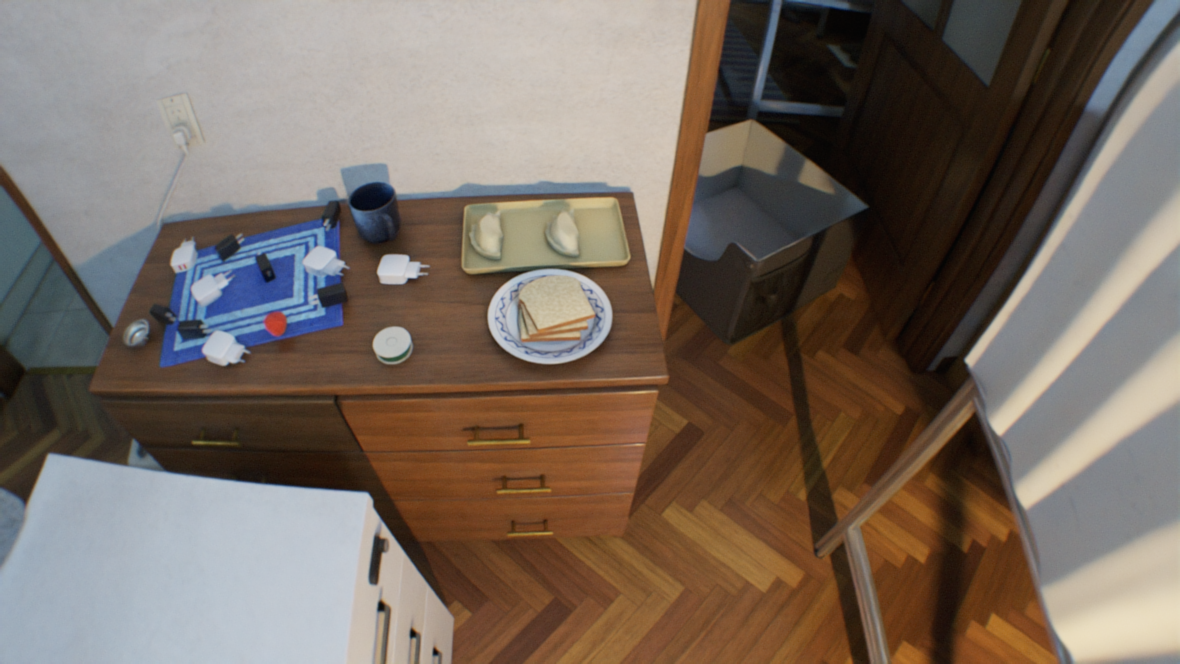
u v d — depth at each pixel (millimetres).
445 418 935
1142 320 475
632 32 923
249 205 1128
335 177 1103
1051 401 636
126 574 626
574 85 998
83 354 1739
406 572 920
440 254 1045
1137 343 478
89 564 624
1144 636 449
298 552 680
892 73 1720
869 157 1949
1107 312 524
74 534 647
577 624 1333
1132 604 456
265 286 985
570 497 1204
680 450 1628
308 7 824
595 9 887
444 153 1088
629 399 925
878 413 1711
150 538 664
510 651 1287
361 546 698
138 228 1125
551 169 1137
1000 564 1393
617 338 942
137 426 917
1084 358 571
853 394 1753
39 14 714
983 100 1258
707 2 870
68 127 887
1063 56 969
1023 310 691
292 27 846
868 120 1930
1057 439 606
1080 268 572
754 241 2042
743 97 2797
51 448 1495
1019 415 697
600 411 947
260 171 1067
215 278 970
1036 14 988
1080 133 1061
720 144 2012
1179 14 826
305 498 726
